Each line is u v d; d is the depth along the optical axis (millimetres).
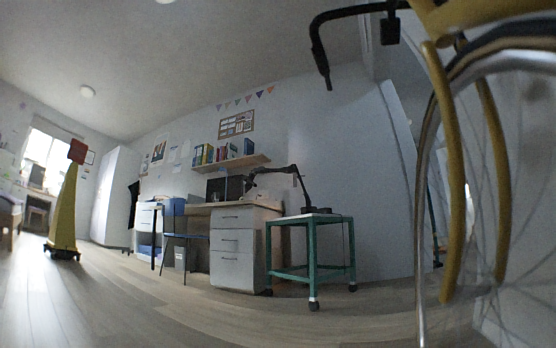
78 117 2885
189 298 1084
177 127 3375
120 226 2925
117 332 442
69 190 1311
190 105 3130
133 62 2003
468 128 470
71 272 866
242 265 1352
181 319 738
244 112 2719
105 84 2275
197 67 2343
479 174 434
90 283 832
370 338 528
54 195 2336
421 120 3410
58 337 216
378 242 1450
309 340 602
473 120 428
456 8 98
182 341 532
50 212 2029
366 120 1817
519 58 52
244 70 2472
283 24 1794
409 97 2793
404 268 1285
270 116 2521
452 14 110
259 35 1937
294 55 2231
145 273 1550
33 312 226
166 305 882
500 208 142
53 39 1127
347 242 1555
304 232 1727
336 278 1486
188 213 2222
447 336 339
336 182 1757
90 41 1470
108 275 1147
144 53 1944
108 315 543
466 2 78
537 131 149
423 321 311
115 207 2905
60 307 389
